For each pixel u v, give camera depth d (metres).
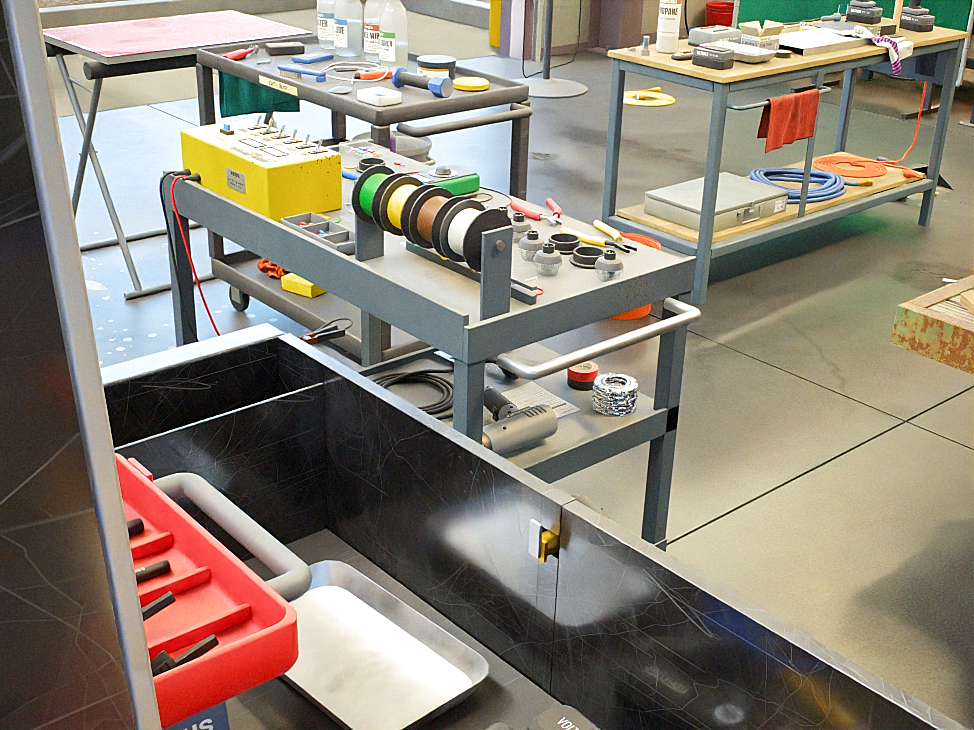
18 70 0.140
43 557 0.164
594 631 0.876
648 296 2.210
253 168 2.381
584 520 0.853
